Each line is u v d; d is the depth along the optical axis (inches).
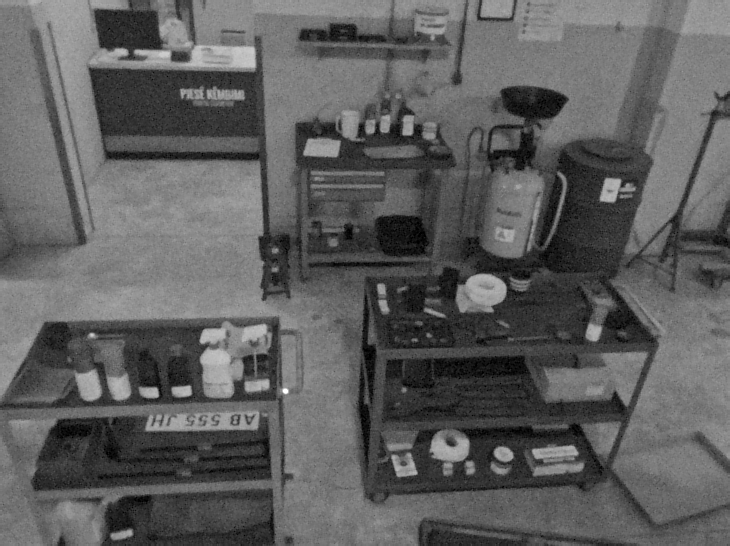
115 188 210.73
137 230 187.08
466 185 173.49
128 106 220.87
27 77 152.18
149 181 216.74
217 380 78.51
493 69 162.59
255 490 102.63
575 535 100.79
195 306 155.88
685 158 172.89
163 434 94.16
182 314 152.81
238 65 218.00
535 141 174.92
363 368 109.44
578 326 97.80
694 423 129.58
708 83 161.52
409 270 175.29
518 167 160.28
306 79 159.18
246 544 95.91
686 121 166.79
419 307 98.08
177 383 77.81
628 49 163.27
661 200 179.61
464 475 109.17
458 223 187.01
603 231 165.74
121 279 164.47
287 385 133.32
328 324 152.25
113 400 78.19
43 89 153.97
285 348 143.73
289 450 118.26
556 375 102.85
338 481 112.73
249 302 158.46
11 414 74.96
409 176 176.94
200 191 211.96
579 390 102.76
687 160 173.30
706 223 196.07
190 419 96.91
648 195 178.25
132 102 220.25
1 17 144.43
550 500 111.46
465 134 171.69
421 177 177.48
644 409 132.40
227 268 171.56
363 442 114.45
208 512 98.67
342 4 150.27
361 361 114.77
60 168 165.48
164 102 221.36
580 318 99.66
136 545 94.88
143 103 220.82
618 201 160.88
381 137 163.68
